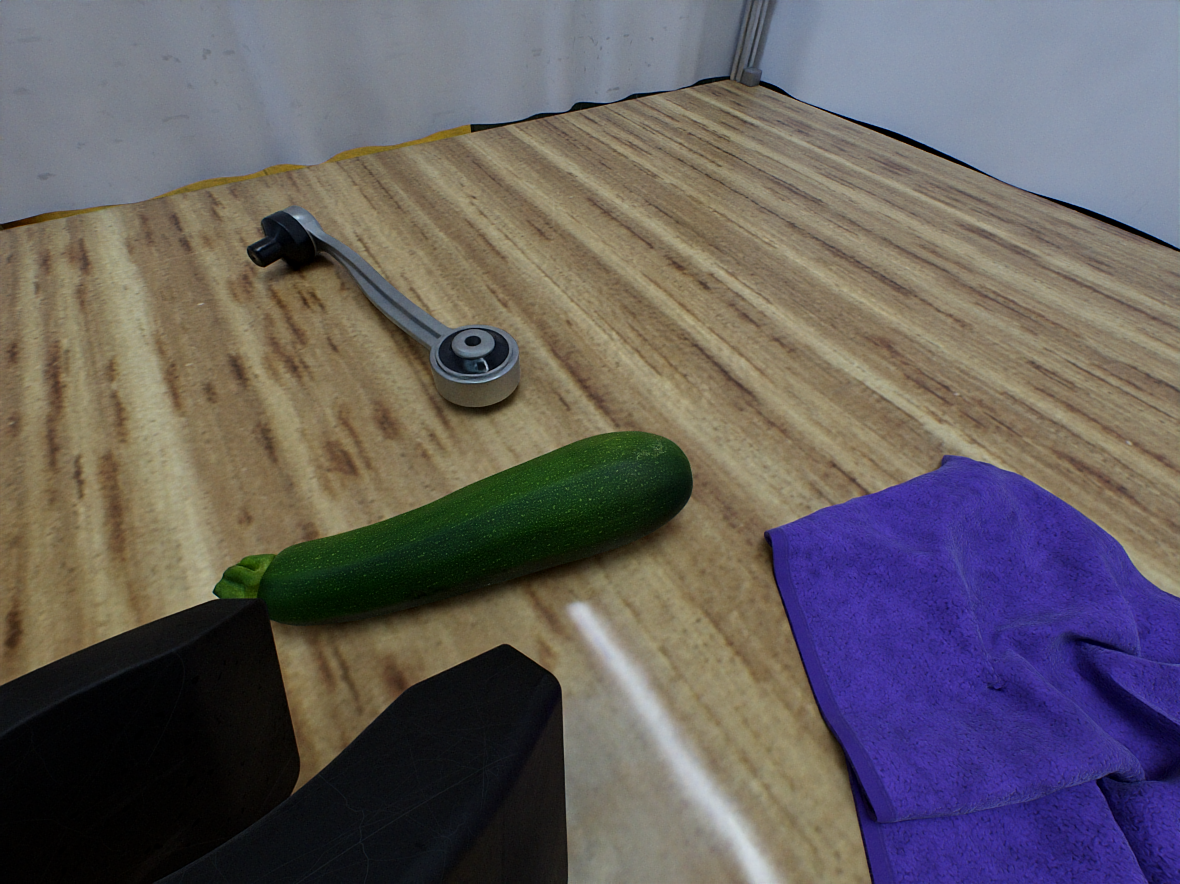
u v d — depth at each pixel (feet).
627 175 1.690
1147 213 1.541
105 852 0.321
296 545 0.686
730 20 2.245
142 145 1.415
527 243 1.395
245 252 1.319
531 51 1.853
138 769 0.335
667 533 0.835
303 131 1.583
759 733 0.653
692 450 0.948
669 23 2.063
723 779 0.620
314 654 0.696
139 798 0.337
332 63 1.565
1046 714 0.635
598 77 2.056
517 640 0.717
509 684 0.328
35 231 1.348
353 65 1.589
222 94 1.450
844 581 0.773
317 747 0.627
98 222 1.388
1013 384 1.096
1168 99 1.422
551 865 0.343
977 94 1.756
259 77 1.471
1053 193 1.682
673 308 1.228
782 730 0.656
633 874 0.561
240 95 1.489
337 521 0.828
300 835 0.217
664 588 0.774
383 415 0.977
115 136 1.361
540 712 0.313
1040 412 1.044
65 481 0.858
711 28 2.227
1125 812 0.579
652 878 0.559
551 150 1.798
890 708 0.668
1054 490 0.918
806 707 0.675
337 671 0.683
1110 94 1.488
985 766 0.593
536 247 1.383
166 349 1.074
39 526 0.804
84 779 0.308
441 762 0.260
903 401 1.051
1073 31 1.495
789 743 0.647
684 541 0.826
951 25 1.753
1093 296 1.324
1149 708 0.630
